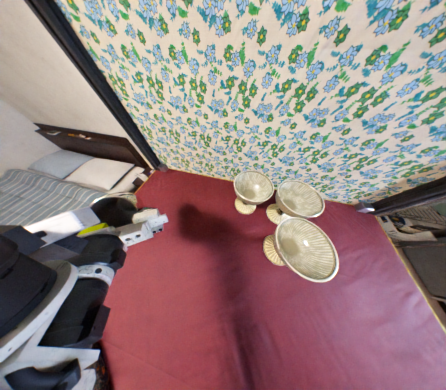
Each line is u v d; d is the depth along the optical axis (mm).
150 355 263
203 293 327
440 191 316
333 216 470
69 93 827
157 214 207
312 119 283
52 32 247
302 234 319
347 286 336
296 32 190
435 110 220
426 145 268
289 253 309
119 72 308
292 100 263
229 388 238
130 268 363
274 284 339
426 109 222
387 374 247
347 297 322
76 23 250
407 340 275
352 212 481
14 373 60
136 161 1241
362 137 287
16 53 688
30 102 1013
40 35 581
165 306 311
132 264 370
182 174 619
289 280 345
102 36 257
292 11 176
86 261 121
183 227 443
